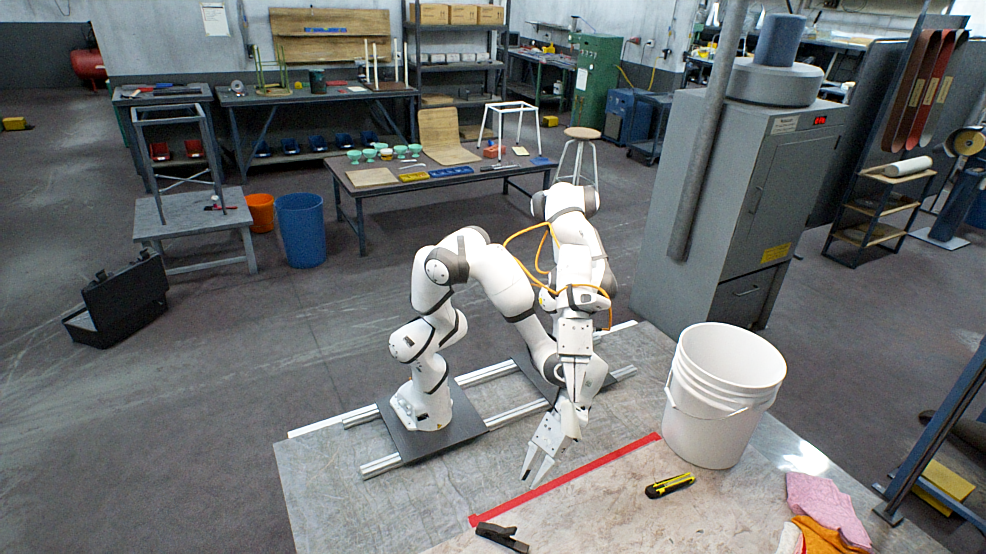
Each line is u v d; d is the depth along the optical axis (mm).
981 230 5309
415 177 4183
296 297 3642
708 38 12535
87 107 7685
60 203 4779
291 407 2747
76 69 8233
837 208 4628
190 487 2306
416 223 4786
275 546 2094
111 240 4221
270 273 3902
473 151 4865
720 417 1515
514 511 1472
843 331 3614
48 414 2625
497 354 3211
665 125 7302
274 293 3672
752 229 2904
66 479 2310
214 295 3614
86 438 2508
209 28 5206
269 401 2776
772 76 2622
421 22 5787
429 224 4781
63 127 6782
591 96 7353
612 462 1637
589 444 1699
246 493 2294
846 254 4670
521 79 9945
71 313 3356
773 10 11051
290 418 2681
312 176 5693
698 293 3144
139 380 2864
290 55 5654
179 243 4234
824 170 3001
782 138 2654
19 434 2509
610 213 5213
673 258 3145
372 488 1517
